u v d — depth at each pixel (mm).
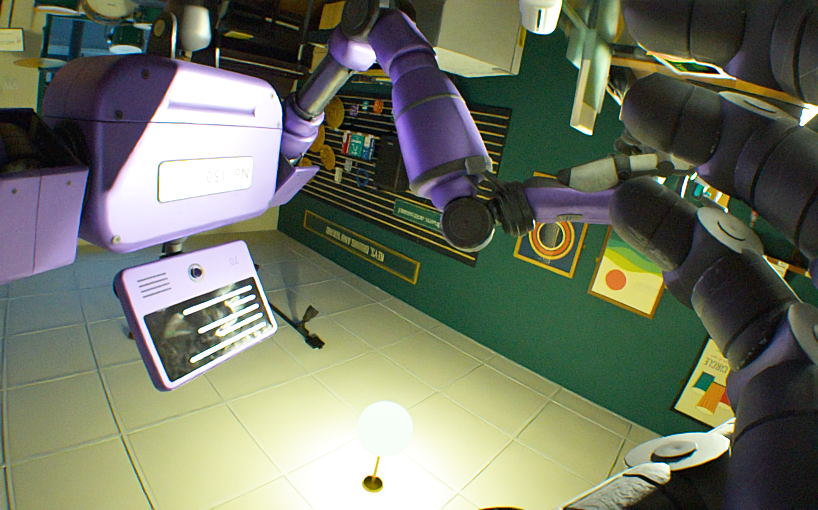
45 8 1933
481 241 583
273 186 922
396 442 1534
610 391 2680
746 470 54
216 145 692
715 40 71
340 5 3342
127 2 2565
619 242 2572
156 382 611
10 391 1495
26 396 1522
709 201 1345
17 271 372
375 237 4153
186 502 1373
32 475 1145
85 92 437
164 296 666
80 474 1275
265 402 2158
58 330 2133
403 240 3900
